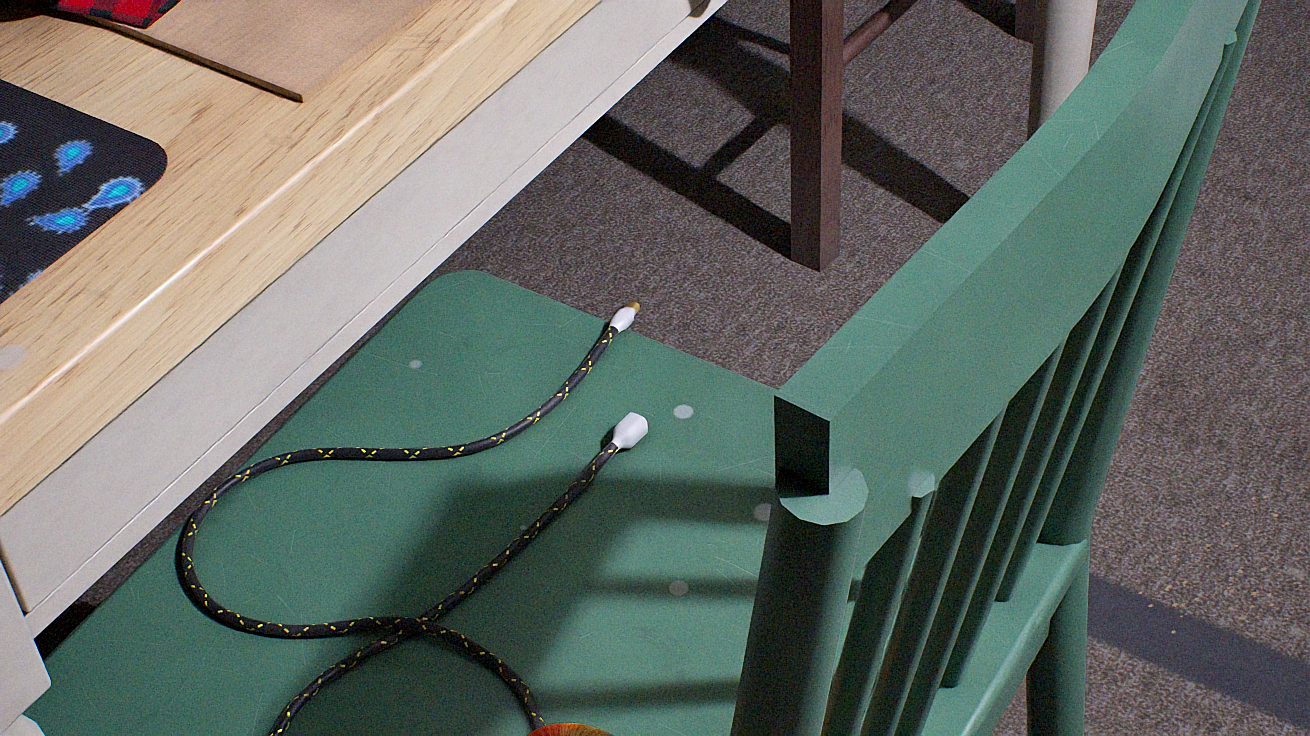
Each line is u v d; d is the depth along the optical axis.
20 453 0.734
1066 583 1.044
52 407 0.740
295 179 0.817
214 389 0.881
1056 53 1.723
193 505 1.738
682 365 1.169
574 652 1.017
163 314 0.775
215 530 1.092
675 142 2.086
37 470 0.745
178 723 0.997
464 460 1.121
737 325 1.873
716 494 1.093
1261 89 2.103
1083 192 0.620
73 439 0.756
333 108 0.850
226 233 0.792
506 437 1.127
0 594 0.778
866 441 0.556
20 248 0.789
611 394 1.154
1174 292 1.876
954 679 0.984
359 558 1.071
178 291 0.778
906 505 0.601
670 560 1.059
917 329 0.554
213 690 1.011
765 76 2.165
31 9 0.920
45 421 0.739
